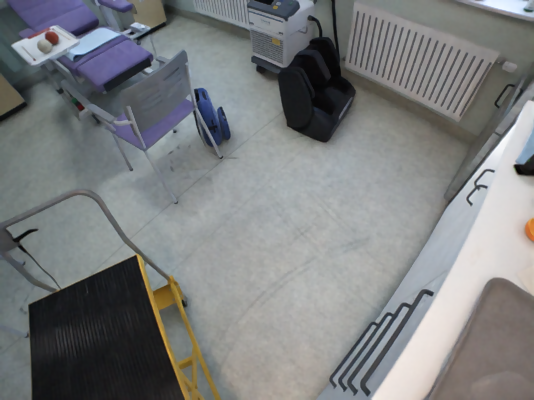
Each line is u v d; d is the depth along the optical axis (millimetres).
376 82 2258
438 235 1258
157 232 1740
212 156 2043
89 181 1989
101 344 814
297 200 1815
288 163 1975
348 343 1356
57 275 1604
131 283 921
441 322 570
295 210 1778
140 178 1974
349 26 2062
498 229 677
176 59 1295
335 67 2081
